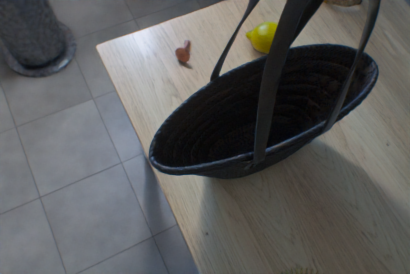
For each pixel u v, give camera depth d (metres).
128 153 1.567
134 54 0.879
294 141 0.570
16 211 1.452
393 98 0.876
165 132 0.602
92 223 1.451
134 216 1.470
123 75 0.856
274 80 0.392
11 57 1.684
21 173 1.509
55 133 1.582
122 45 0.887
